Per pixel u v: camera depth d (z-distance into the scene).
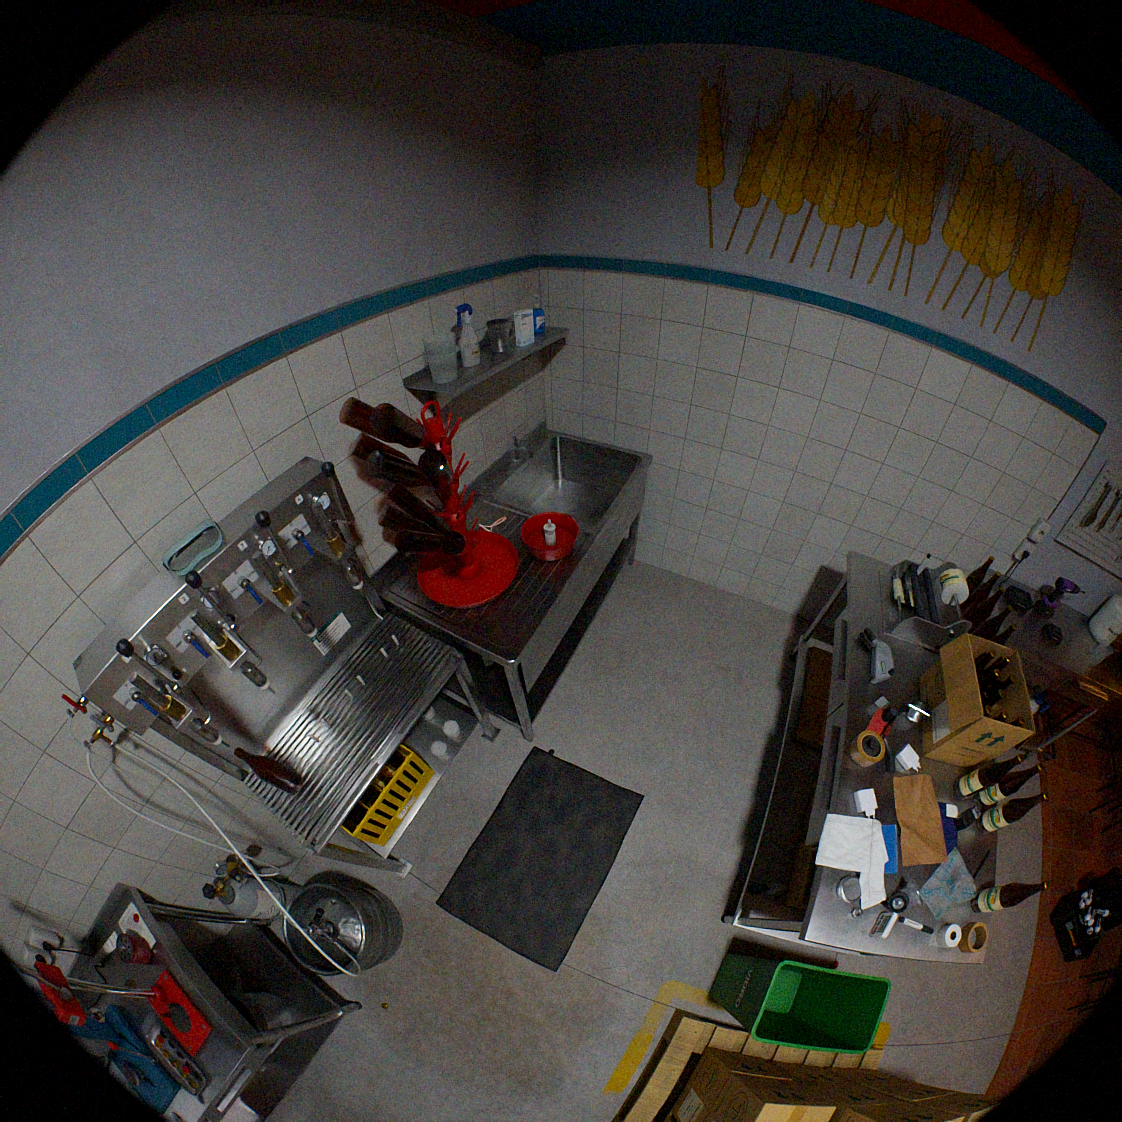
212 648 0.759
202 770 0.941
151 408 0.617
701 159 1.133
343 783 1.028
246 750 1.030
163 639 0.651
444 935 1.292
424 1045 0.924
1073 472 1.041
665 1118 0.643
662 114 1.050
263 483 0.978
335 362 1.052
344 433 1.188
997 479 1.315
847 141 0.836
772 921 0.947
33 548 0.421
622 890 1.452
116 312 0.452
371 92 0.651
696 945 1.258
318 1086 0.658
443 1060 0.883
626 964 1.221
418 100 0.783
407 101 0.758
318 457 1.127
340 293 0.960
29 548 0.411
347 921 1.066
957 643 1.006
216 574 0.755
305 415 1.031
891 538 1.814
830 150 0.893
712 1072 0.705
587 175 1.351
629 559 2.774
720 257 1.392
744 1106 0.460
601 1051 0.947
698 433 2.013
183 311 0.595
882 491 1.695
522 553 1.685
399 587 1.557
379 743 1.127
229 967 0.879
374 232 0.952
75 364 0.412
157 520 0.712
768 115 0.898
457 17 0.612
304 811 0.952
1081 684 1.071
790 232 1.192
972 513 1.480
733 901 1.378
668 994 1.115
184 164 0.400
